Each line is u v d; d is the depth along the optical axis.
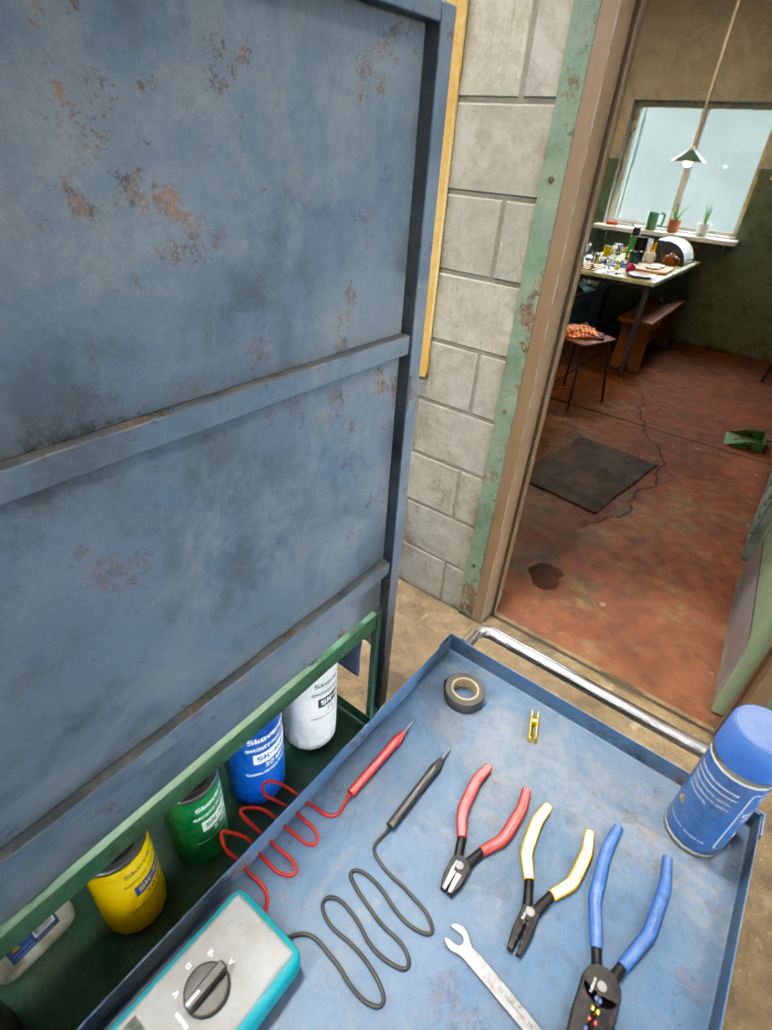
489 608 2.110
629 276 4.255
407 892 0.585
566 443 3.456
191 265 0.419
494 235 1.465
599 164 1.323
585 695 1.851
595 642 2.055
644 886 0.606
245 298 0.469
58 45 0.306
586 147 1.250
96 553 0.450
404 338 0.653
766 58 4.347
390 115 0.519
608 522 2.736
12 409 0.359
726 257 5.017
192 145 0.384
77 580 0.446
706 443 3.579
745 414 4.039
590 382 4.414
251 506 0.576
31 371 0.359
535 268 1.430
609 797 0.688
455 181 1.469
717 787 0.577
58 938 0.813
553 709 0.790
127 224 0.371
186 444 0.479
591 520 2.742
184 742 0.642
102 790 0.544
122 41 0.328
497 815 0.661
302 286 0.514
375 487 0.761
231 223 0.431
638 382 4.481
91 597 0.463
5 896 0.516
